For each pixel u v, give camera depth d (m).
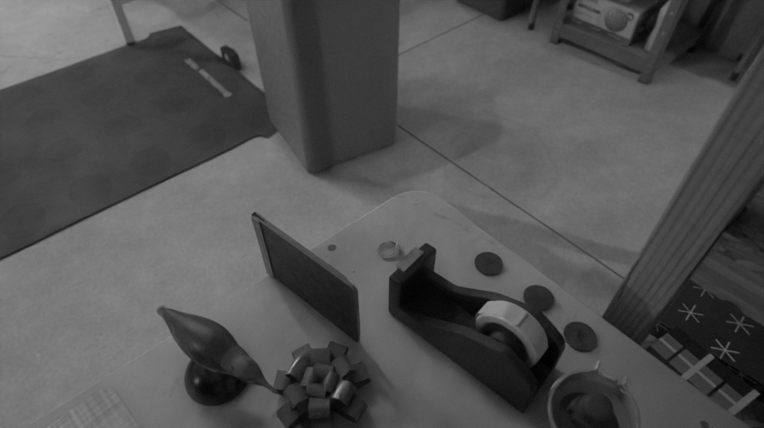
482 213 1.566
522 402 0.399
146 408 0.420
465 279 0.500
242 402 0.422
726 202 0.337
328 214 1.578
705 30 2.102
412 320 0.450
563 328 0.461
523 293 0.484
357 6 1.368
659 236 0.391
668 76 2.045
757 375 0.597
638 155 1.728
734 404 0.560
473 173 1.689
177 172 1.721
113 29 2.423
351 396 0.400
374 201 1.612
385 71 1.559
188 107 1.951
